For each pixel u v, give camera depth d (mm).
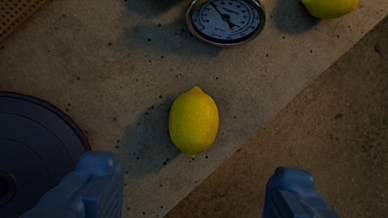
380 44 1512
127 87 364
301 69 437
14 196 300
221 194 1284
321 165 1432
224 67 400
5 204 298
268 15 417
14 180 298
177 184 389
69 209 110
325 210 126
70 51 344
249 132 417
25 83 331
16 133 301
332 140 1445
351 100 1468
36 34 333
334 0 389
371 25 473
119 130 363
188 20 355
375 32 1499
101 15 352
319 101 1414
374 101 1513
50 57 338
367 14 469
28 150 303
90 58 350
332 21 449
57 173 314
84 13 347
